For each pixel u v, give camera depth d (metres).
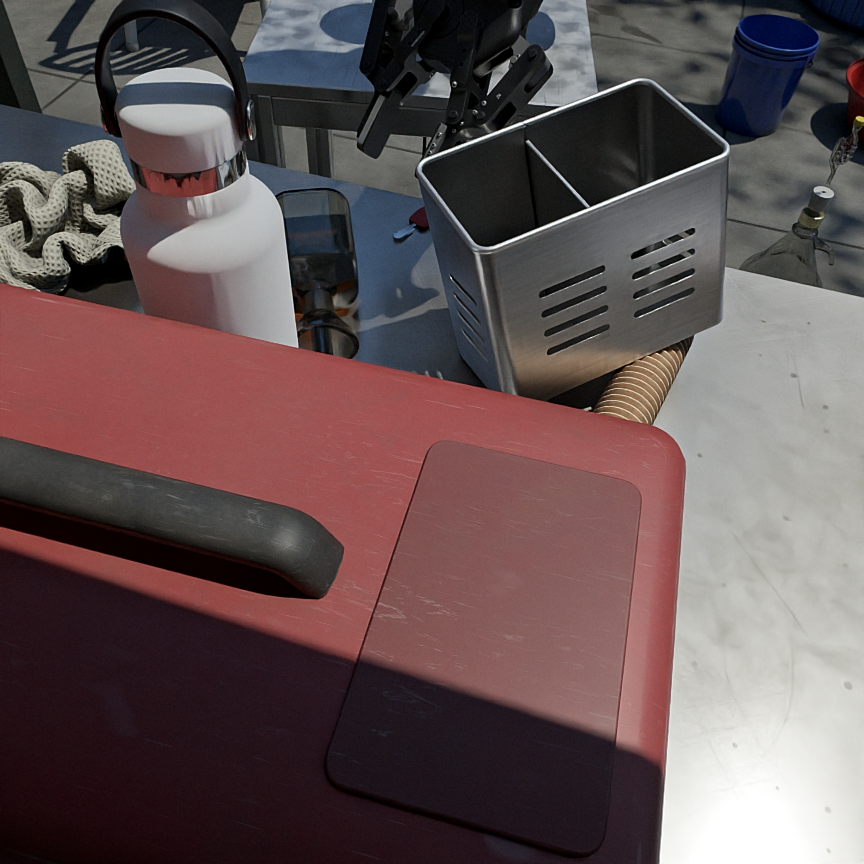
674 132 0.518
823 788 0.401
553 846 0.212
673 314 0.524
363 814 0.217
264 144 0.970
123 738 0.227
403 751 0.226
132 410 0.303
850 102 2.484
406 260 0.649
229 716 0.232
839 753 0.412
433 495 0.283
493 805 0.218
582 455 0.300
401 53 0.524
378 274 0.637
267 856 0.209
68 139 0.738
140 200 0.343
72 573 0.259
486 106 0.503
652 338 0.530
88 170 0.634
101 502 0.255
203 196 0.330
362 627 0.252
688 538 0.492
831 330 0.619
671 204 0.472
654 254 0.489
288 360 0.324
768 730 0.418
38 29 2.728
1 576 0.257
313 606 0.255
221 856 0.209
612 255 0.478
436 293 0.625
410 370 0.571
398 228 0.676
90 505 0.254
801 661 0.444
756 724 0.420
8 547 0.264
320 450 0.295
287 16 1.018
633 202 0.461
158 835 0.211
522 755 0.227
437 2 0.512
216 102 0.314
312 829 0.214
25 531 0.268
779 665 0.441
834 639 0.453
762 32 2.456
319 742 0.229
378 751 0.226
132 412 0.303
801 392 0.575
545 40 1.009
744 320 0.622
